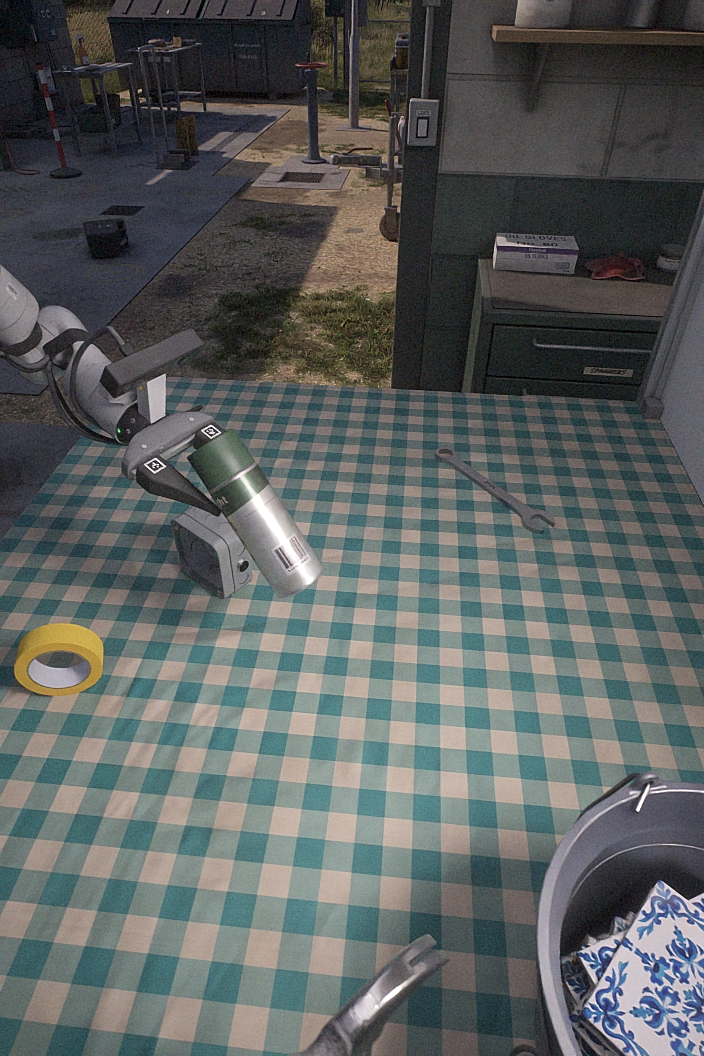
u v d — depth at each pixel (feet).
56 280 14.046
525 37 4.760
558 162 5.869
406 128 5.835
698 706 3.039
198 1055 2.044
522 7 4.853
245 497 2.427
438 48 5.441
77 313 12.702
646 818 1.953
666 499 4.241
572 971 2.082
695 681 3.147
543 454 4.627
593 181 5.939
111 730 2.918
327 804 2.667
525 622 3.426
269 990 2.177
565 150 5.804
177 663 3.204
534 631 3.379
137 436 2.572
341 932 2.311
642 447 4.707
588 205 6.065
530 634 3.364
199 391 5.280
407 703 3.039
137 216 17.759
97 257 15.074
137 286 13.814
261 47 32.825
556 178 5.960
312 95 21.731
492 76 5.531
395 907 2.374
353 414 5.025
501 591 3.596
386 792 2.708
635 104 5.531
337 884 2.433
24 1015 2.119
